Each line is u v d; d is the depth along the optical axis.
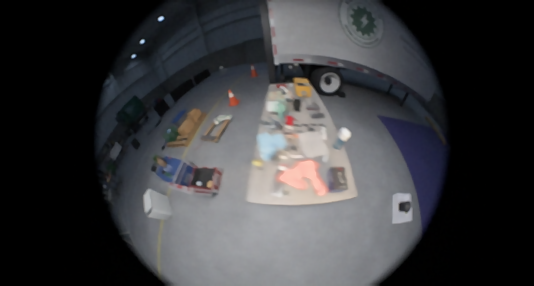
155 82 8.112
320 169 0.648
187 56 7.355
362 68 1.663
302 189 0.580
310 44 1.571
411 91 1.286
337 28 1.082
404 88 1.404
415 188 0.603
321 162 0.679
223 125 2.069
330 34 1.257
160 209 0.784
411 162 0.943
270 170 0.689
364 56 1.385
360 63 1.580
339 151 0.712
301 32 1.371
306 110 1.074
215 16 4.301
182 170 1.154
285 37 1.515
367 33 0.862
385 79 1.585
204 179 1.393
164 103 3.890
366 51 1.254
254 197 0.581
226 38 6.679
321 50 1.635
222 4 3.248
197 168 1.396
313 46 1.597
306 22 1.152
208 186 1.249
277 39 1.569
